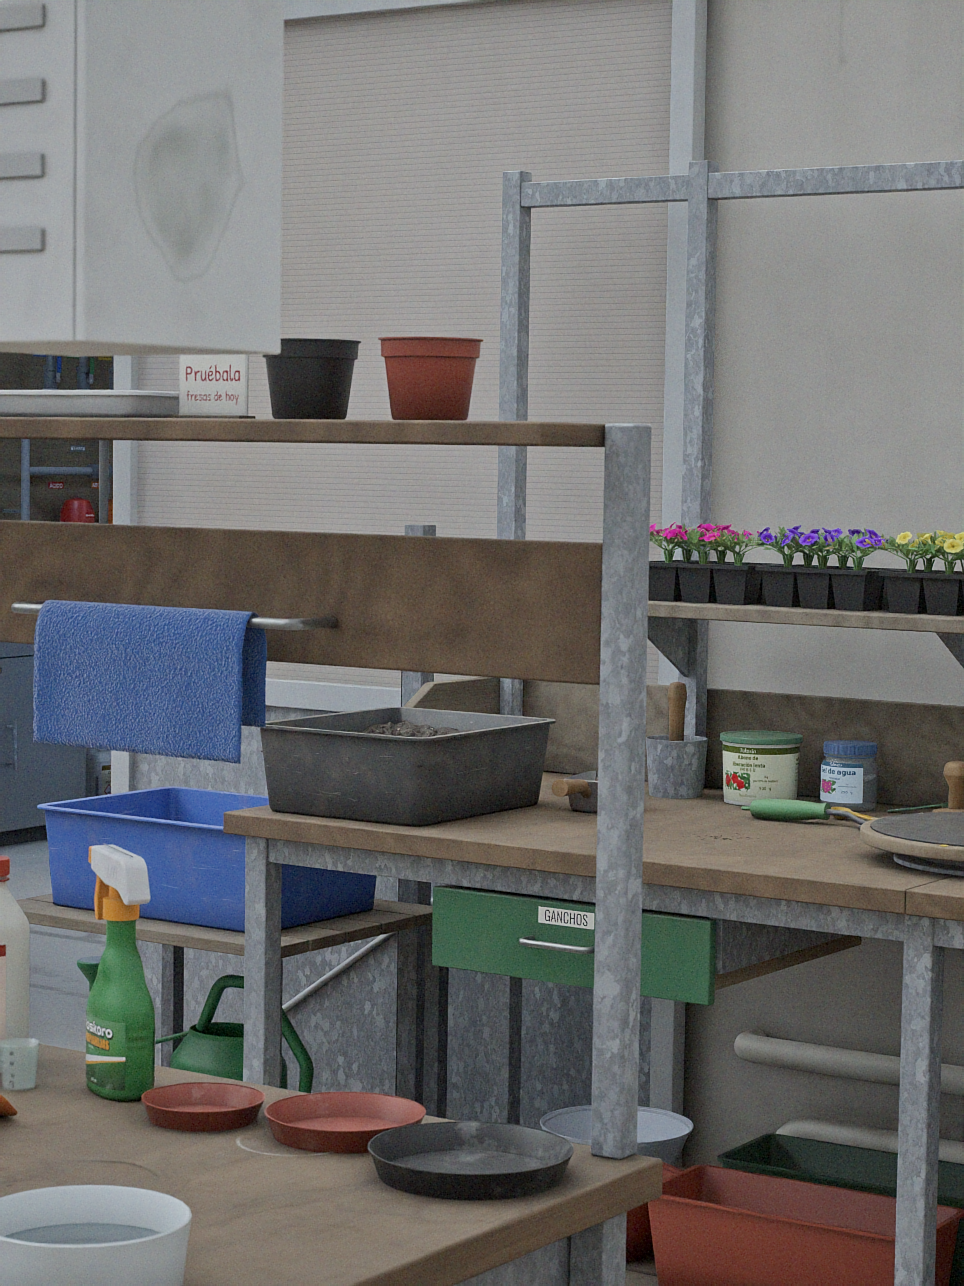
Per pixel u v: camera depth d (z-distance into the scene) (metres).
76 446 10.326
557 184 4.419
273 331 1.587
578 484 4.610
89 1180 2.189
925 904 3.344
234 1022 5.099
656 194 4.315
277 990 4.026
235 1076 4.496
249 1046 4.022
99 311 1.462
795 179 4.174
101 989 2.467
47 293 1.467
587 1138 4.311
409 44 4.761
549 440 2.182
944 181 4.035
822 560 4.024
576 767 4.499
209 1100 2.444
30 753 9.404
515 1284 2.216
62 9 1.451
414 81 4.759
